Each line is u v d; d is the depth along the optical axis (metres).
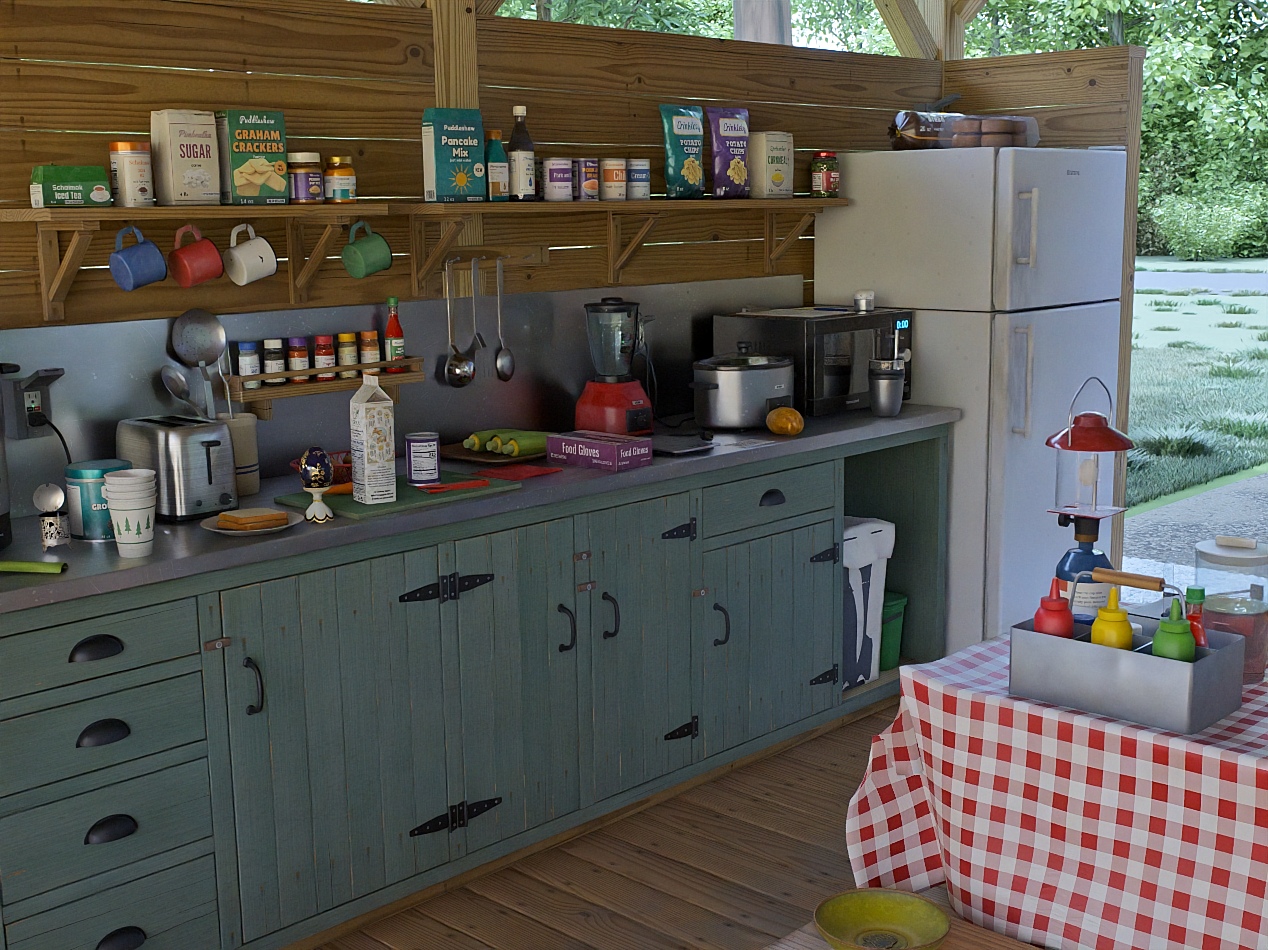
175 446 3.069
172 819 2.868
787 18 9.123
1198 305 21.602
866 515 4.885
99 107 3.220
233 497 3.165
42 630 2.642
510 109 4.028
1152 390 12.179
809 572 4.222
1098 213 4.830
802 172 4.938
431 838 3.336
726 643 3.995
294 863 3.081
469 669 3.360
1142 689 2.268
